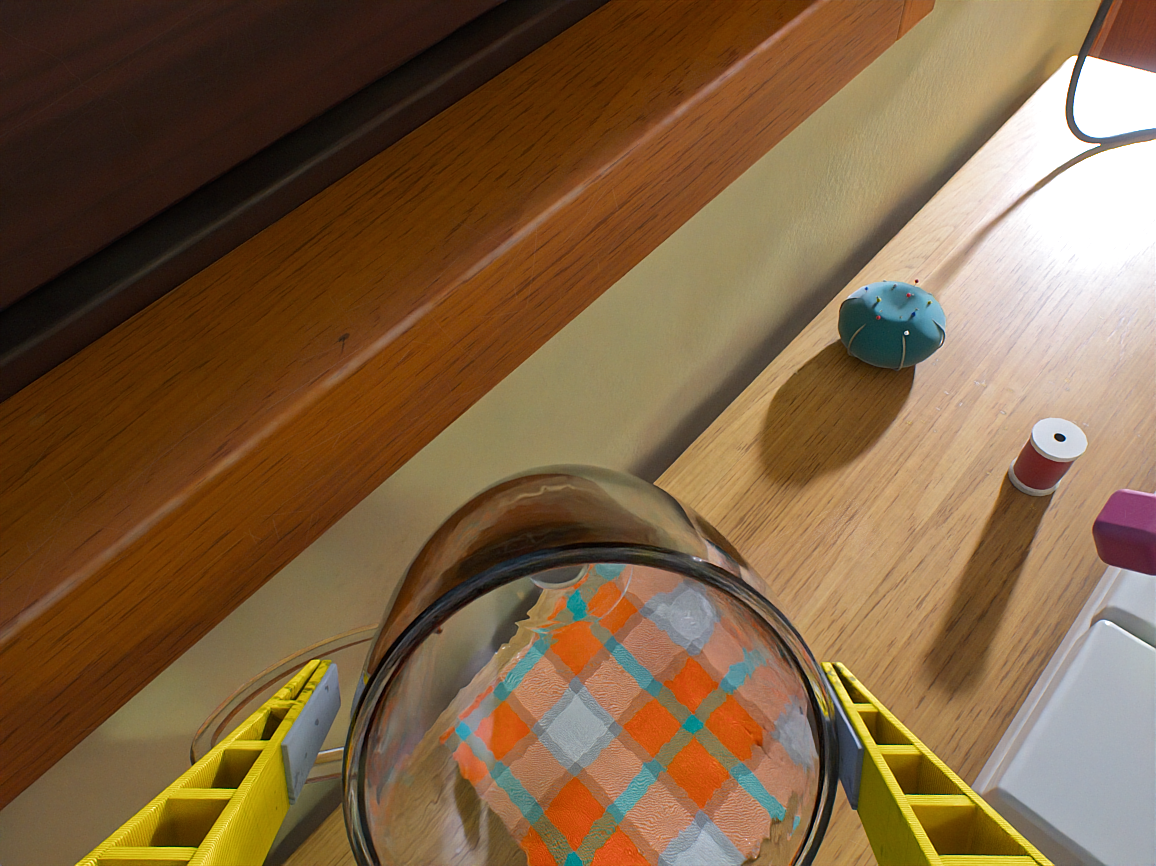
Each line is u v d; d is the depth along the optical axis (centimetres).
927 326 47.5
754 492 46.3
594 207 29.5
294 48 28.4
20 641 20.8
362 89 31.4
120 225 27.1
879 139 49.8
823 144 44.1
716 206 38.7
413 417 28.0
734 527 45.1
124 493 22.6
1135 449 44.6
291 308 26.5
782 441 48.1
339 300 26.4
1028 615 39.8
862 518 44.3
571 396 38.0
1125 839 27.6
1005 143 62.0
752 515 45.4
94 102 24.6
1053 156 60.3
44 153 24.3
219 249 28.7
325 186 30.6
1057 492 43.6
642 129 29.9
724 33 33.3
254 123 28.7
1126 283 51.9
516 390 34.2
